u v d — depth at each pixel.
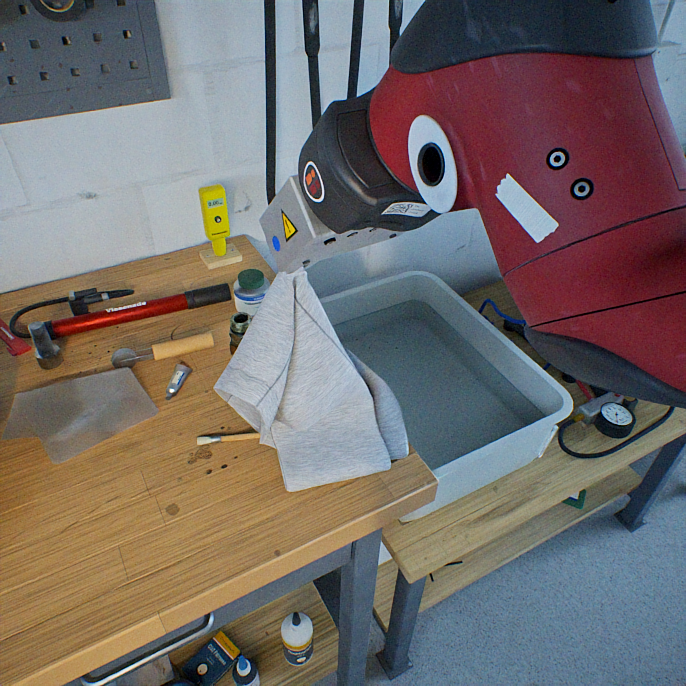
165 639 0.655
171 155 0.919
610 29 0.218
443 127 0.262
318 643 1.158
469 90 0.242
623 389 0.218
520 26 0.220
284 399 0.603
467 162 0.259
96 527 0.610
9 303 0.885
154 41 0.792
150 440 0.696
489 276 1.510
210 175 0.971
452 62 0.242
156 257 0.987
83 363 0.792
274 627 1.179
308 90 0.966
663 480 1.475
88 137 0.845
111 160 0.879
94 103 0.802
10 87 0.744
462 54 0.236
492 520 0.988
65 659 0.514
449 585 1.335
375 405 0.709
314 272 1.211
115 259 0.979
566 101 0.222
